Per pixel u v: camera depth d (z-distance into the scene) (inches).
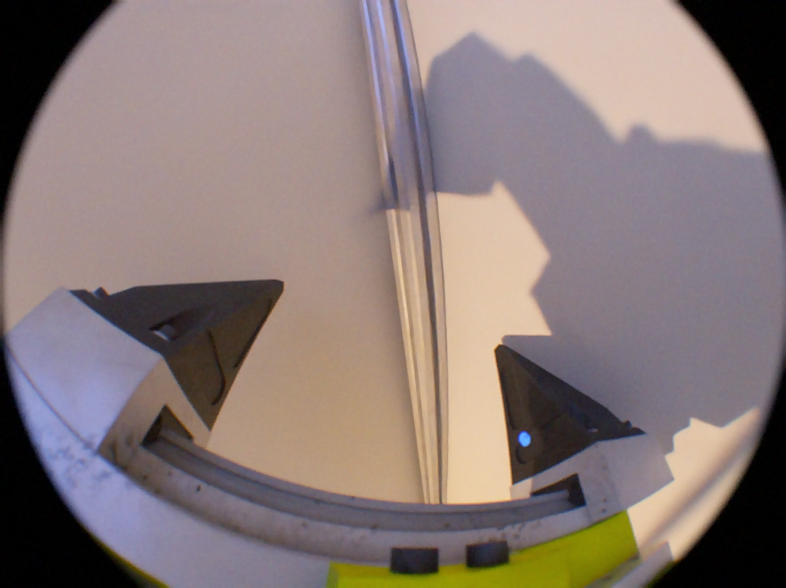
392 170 4.59
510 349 4.06
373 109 4.27
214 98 2.65
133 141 2.06
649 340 2.16
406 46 3.57
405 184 4.28
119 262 2.32
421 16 3.21
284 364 4.34
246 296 2.72
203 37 2.10
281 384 4.35
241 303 2.50
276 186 3.67
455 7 2.63
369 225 4.88
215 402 2.10
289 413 4.55
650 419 2.14
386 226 5.12
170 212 2.73
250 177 3.38
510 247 3.76
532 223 3.31
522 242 3.55
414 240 4.63
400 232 5.00
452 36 3.00
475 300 4.74
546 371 3.47
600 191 2.34
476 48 2.81
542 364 3.76
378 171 4.74
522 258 3.63
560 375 3.48
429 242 4.93
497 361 4.07
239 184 3.30
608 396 2.76
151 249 2.64
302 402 4.69
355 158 4.39
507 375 3.69
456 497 8.04
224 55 2.46
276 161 3.56
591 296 2.81
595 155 2.22
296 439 4.73
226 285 2.77
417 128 4.18
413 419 7.02
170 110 2.28
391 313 5.66
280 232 3.88
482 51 2.77
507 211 3.60
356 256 4.85
